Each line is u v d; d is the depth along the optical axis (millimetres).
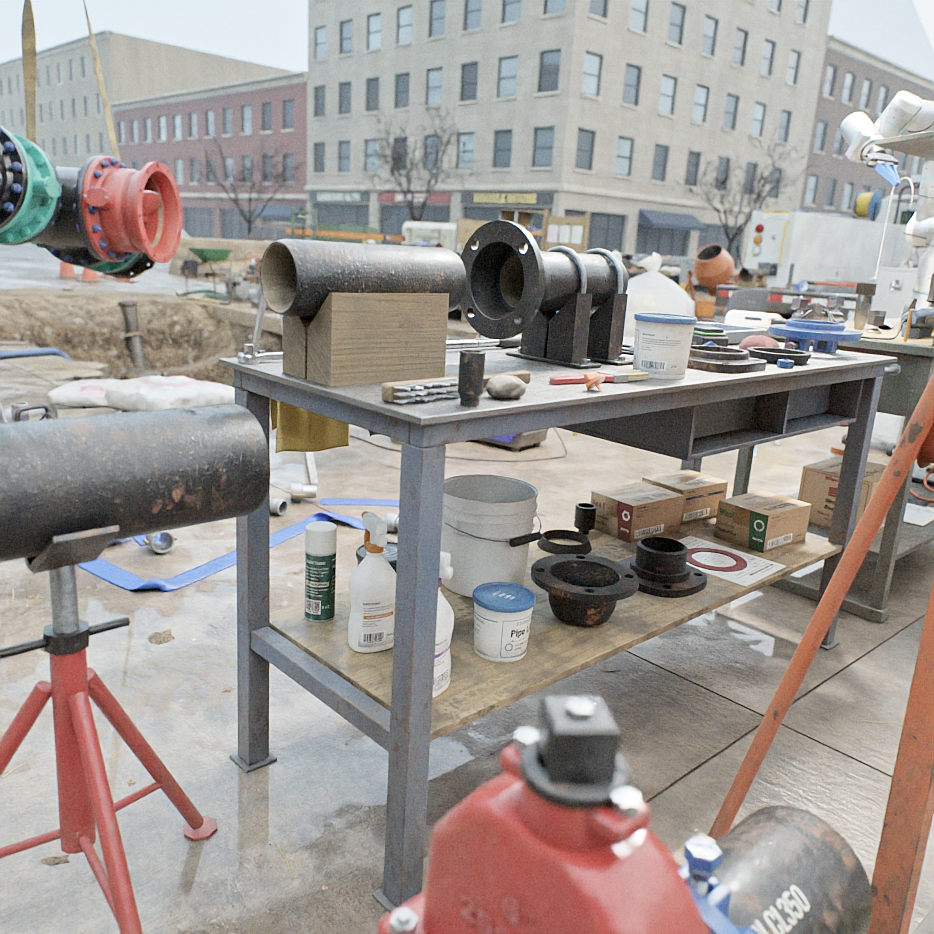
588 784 652
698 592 2025
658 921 609
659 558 2018
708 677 2285
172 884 1465
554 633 1763
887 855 1257
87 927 1371
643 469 4428
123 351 11646
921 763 1202
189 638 2326
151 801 1668
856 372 2203
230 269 18537
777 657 2425
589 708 644
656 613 1892
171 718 1948
